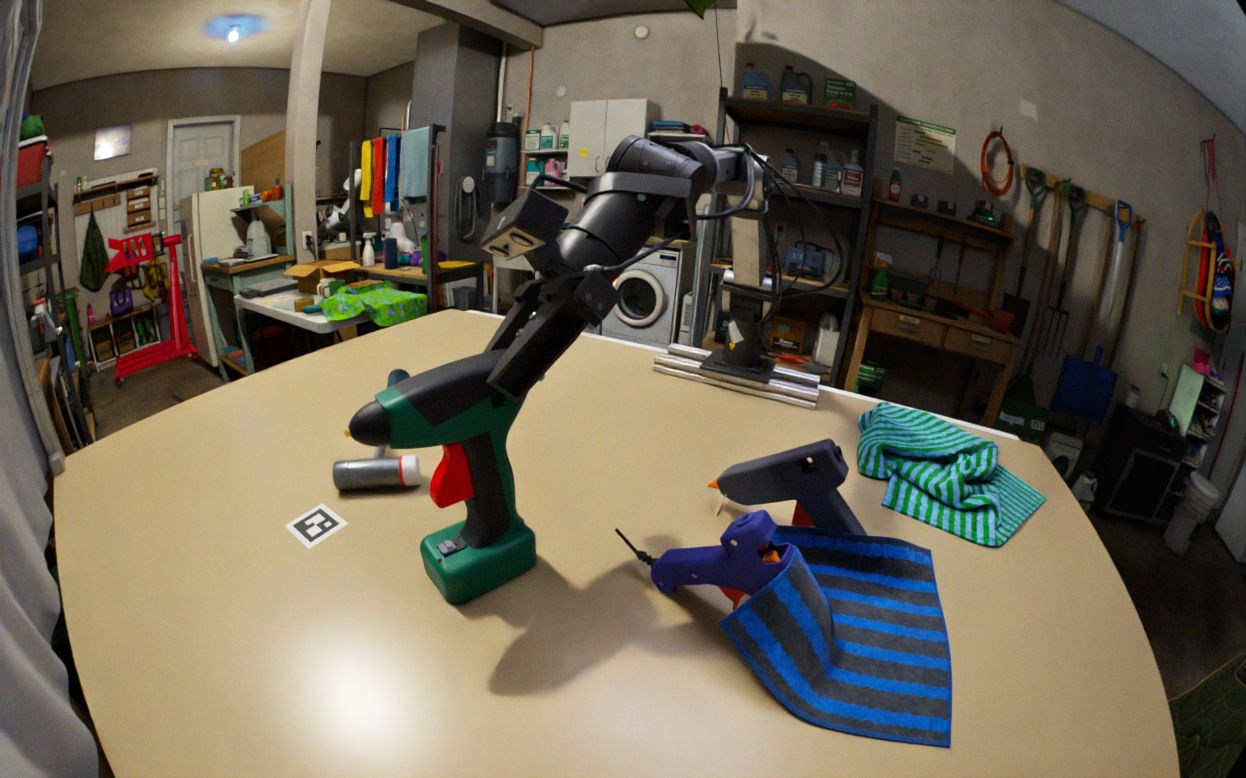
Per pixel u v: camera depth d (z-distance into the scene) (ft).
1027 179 5.053
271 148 7.720
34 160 1.991
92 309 7.927
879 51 5.705
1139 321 4.465
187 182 10.434
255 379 2.294
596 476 1.747
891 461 1.811
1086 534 1.234
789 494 1.362
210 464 1.459
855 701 0.817
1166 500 4.025
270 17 7.438
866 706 0.796
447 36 11.015
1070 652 0.729
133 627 0.653
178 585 0.869
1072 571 1.057
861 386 6.972
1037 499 1.529
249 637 0.820
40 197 2.738
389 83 15.321
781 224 7.771
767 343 8.405
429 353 2.888
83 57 3.502
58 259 3.749
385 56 13.402
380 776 0.602
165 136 8.721
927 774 0.574
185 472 1.366
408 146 6.073
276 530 1.221
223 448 1.586
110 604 0.667
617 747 0.758
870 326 6.122
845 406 2.518
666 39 10.549
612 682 0.923
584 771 0.698
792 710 0.809
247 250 7.495
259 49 9.371
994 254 6.000
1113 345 4.911
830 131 6.646
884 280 5.958
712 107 10.815
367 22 9.804
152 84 7.274
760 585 1.000
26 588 0.369
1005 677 0.755
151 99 7.530
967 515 1.477
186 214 7.088
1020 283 5.732
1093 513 5.173
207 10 5.485
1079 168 4.440
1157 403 4.464
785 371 2.722
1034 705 0.625
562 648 1.010
